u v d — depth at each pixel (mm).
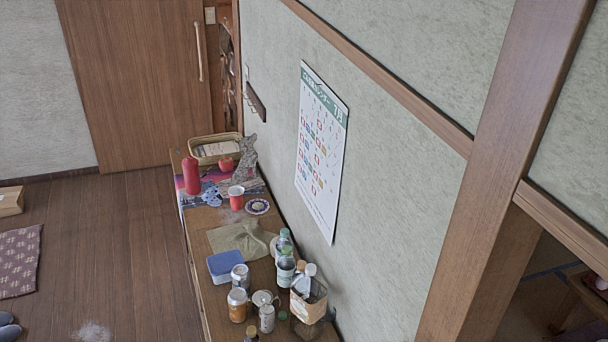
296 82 1674
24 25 3136
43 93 3427
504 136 704
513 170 698
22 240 3213
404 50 958
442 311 957
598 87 562
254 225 2087
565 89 606
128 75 3512
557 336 2692
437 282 957
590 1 542
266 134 2253
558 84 604
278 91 1921
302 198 1848
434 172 928
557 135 631
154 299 2849
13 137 3528
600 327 2740
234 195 2119
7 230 3299
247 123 2655
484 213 778
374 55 1084
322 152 1519
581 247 609
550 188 657
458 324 909
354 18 1150
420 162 972
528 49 633
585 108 583
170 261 3119
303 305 1499
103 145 3756
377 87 1096
